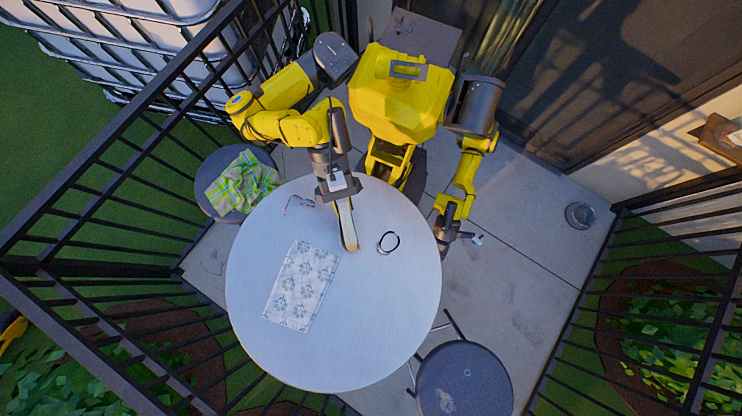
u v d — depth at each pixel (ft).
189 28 4.225
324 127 2.124
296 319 2.922
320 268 3.043
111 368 2.857
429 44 2.696
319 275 3.026
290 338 2.893
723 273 3.848
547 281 6.413
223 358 5.853
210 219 6.265
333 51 2.672
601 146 5.775
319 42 2.636
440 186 6.899
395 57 2.294
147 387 2.979
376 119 2.849
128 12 4.016
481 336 6.129
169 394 5.269
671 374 3.700
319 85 6.950
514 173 7.000
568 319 5.943
